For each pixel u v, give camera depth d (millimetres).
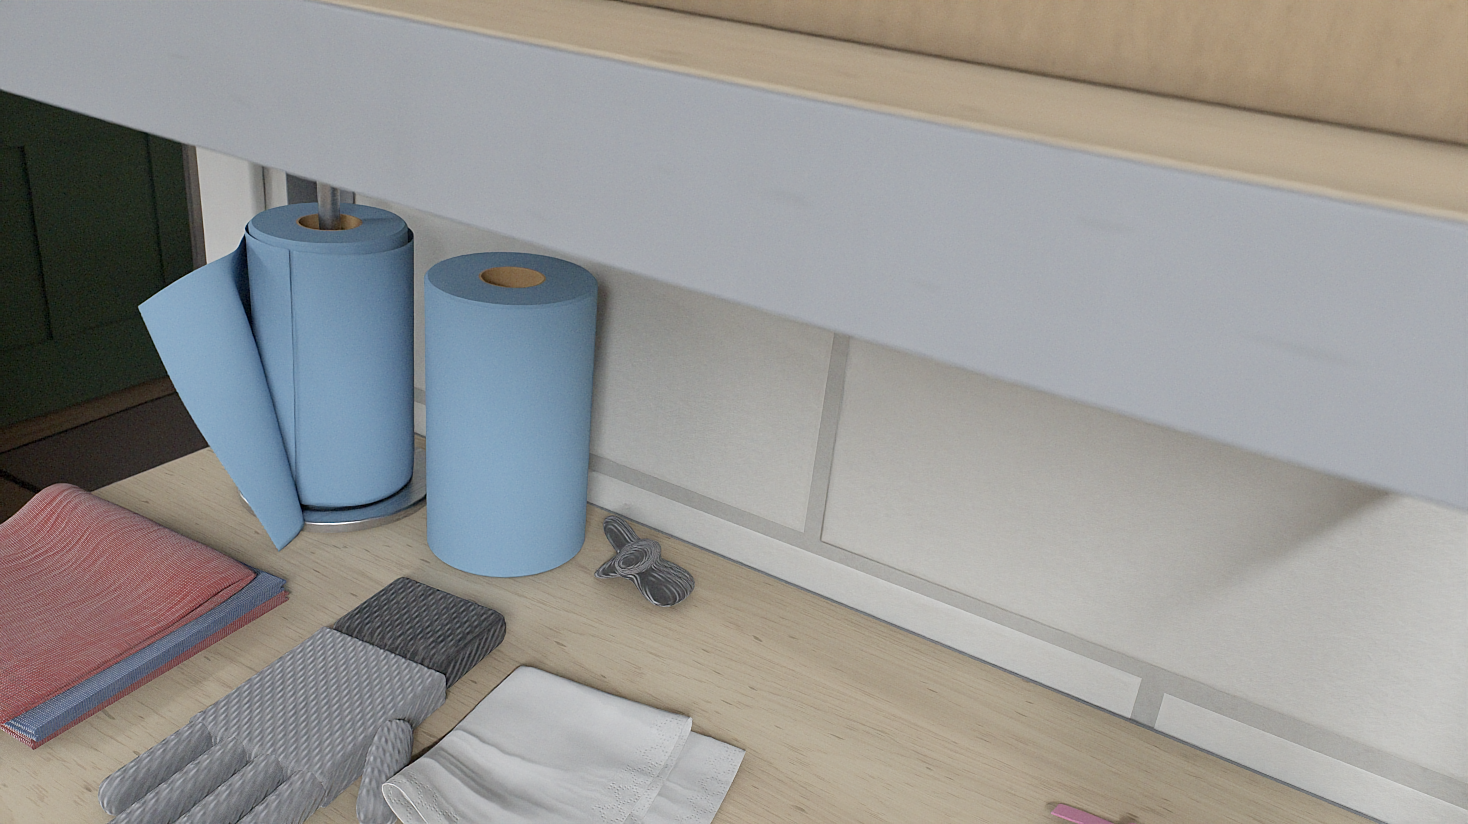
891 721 677
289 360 772
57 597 675
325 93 258
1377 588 610
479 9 264
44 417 3712
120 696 634
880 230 200
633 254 229
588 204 230
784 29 281
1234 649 659
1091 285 184
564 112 227
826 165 201
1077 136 188
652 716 642
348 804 580
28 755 591
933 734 670
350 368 778
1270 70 226
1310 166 183
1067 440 672
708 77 211
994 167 187
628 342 816
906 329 203
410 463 854
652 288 791
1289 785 662
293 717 604
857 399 734
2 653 623
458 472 746
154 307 737
